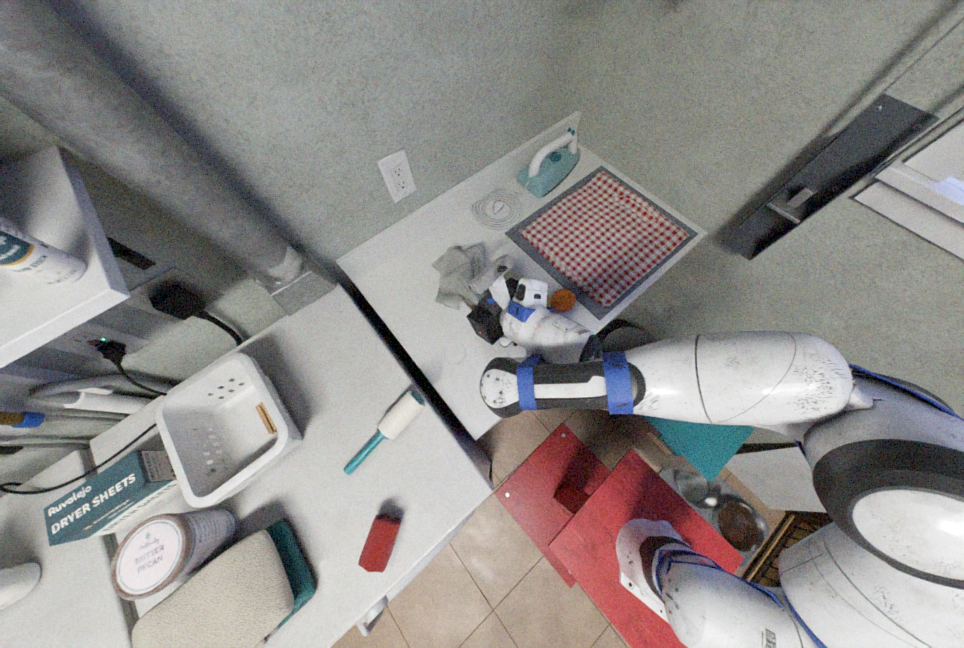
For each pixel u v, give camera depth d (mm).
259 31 437
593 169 1079
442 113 723
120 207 474
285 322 795
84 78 317
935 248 618
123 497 538
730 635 359
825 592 304
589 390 367
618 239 944
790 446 1240
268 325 842
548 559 1376
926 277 652
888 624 267
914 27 492
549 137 1031
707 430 1198
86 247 323
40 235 331
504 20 660
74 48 308
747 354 295
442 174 862
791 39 597
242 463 660
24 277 310
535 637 1282
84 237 329
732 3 629
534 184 982
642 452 1554
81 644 550
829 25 554
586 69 939
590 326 843
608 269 902
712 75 723
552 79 876
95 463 670
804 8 563
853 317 799
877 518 215
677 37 730
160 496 608
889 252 673
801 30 581
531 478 1506
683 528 724
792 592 332
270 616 485
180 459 568
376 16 512
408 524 612
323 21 474
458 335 841
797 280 849
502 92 794
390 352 762
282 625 545
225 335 772
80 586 583
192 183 434
